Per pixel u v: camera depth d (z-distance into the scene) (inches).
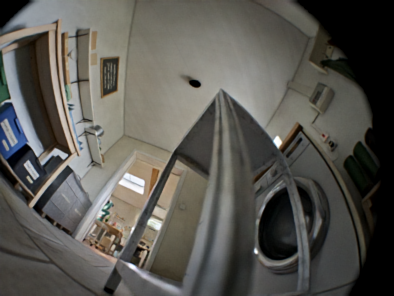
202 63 55.14
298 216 11.04
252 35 29.96
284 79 38.74
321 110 18.82
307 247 7.43
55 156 51.73
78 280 10.42
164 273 56.94
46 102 30.95
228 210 3.53
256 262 18.24
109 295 11.34
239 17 24.40
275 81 43.00
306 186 12.07
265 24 20.23
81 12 15.96
